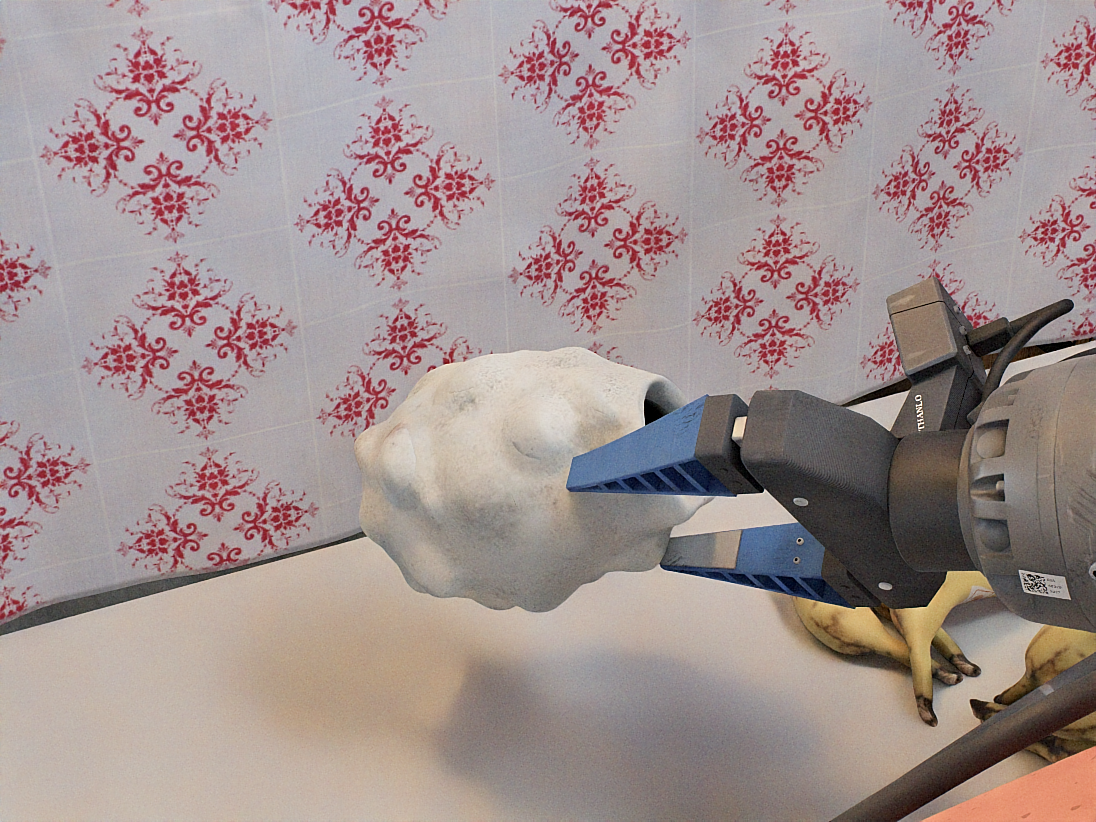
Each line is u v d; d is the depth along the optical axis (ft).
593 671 3.221
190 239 3.146
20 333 3.130
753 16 3.415
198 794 2.986
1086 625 2.140
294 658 3.276
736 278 3.710
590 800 2.947
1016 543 2.103
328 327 3.341
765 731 3.075
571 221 3.477
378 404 3.493
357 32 3.108
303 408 3.399
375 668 3.245
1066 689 0.945
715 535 2.651
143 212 3.094
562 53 3.286
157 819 2.940
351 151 3.205
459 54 3.197
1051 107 3.828
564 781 2.986
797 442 2.215
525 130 3.314
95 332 3.183
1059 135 3.871
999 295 4.043
